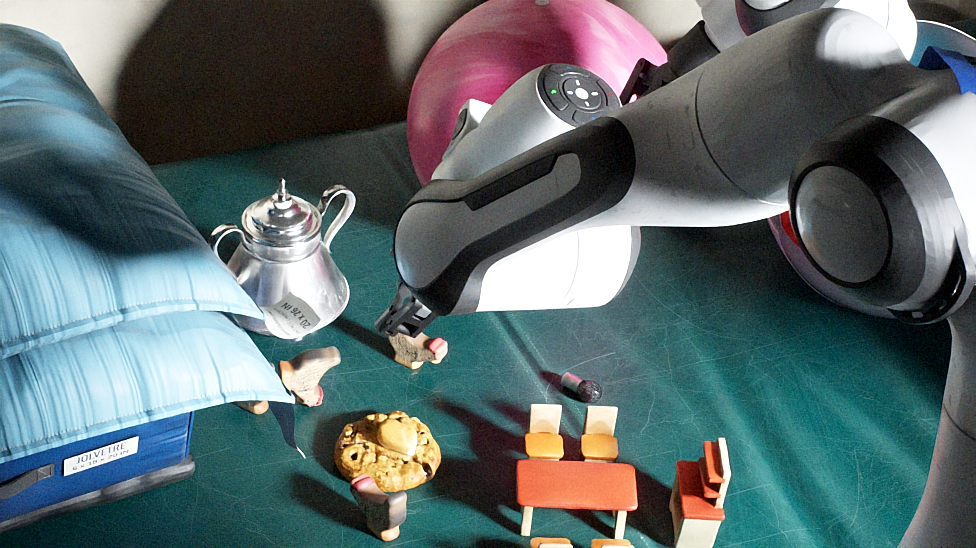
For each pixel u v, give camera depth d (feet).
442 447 5.793
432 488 5.643
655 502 5.662
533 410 5.653
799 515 5.667
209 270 4.976
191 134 7.878
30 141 4.934
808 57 3.472
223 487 5.577
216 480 5.598
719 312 6.445
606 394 6.055
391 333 5.196
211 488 5.569
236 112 7.908
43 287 4.689
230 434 5.764
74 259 4.738
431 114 6.143
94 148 5.020
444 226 4.206
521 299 4.346
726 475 5.326
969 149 3.219
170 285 4.894
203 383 5.026
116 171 4.951
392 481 5.587
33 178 4.794
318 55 7.906
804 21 3.529
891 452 5.913
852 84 3.458
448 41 6.212
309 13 7.752
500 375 6.087
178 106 7.760
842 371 6.239
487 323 6.291
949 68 3.579
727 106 3.622
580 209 3.882
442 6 8.022
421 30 8.055
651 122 3.806
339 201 6.798
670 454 5.845
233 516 5.483
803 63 3.474
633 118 3.837
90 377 4.868
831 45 3.473
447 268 4.204
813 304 6.522
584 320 6.348
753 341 6.330
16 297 4.655
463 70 6.069
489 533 5.507
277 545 5.402
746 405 6.075
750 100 3.569
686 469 5.524
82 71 7.450
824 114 3.471
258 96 7.905
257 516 5.491
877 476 5.823
